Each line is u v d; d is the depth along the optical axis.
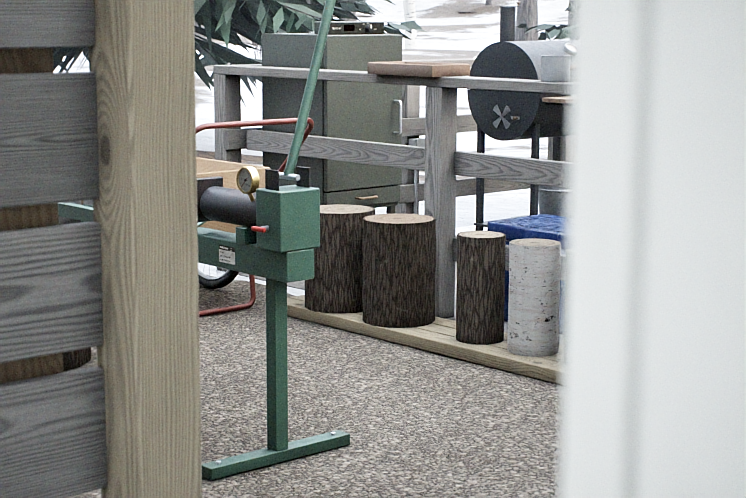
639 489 0.267
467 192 7.413
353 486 3.561
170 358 1.671
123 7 1.582
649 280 0.260
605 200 0.265
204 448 3.866
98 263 1.671
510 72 6.499
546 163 5.079
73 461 1.682
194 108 1.650
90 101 1.638
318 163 6.141
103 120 1.638
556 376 4.532
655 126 0.255
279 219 3.542
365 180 6.260
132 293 1.631
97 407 1.695
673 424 0.259
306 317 5.446
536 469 3.698
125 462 1.683
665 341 0.259
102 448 1.707
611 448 0.271
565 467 0.280
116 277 1.653
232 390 4.455
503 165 5.234
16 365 1.643
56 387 1.655
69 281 1.649
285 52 6.227
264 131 6.276
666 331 0.258
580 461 0.277
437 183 5.399
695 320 0.253
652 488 0.264
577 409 0.276
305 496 3.487
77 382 1.673
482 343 4.871
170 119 1.630
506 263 5.276
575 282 0.273
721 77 0.244
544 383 4.553
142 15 1.588
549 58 4.934
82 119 1.634
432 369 4.725
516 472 3.674
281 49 6.245
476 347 4.831
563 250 5.202
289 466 3.715
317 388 4.480
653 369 0.261
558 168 5.040
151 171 1.622
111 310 1.669
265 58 6.336
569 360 0.276
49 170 1.613
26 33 1.574
